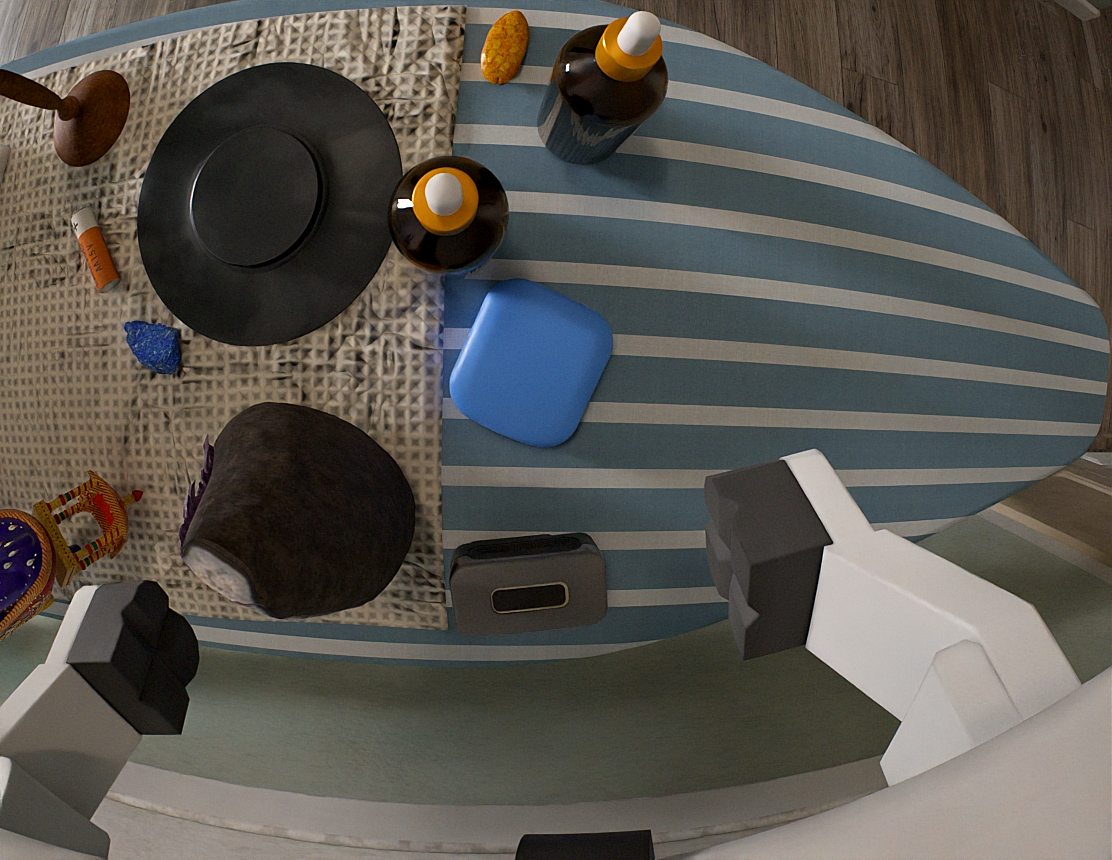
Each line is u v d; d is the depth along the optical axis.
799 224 0.323
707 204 0.316
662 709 0.402
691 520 0.347
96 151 0.267
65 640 0.067
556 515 0.338
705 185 0.314
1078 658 0.396
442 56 0.286
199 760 0.300
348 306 0.306
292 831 0.256
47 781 0.056
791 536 0.064
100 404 0.299
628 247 0.316
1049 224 1.256
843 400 0.344
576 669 0.452
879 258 0.331
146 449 0.307
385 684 0.415
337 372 0.312
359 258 0.300
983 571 0.611
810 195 0.320
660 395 0.332
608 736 0.372
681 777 0.330
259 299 0.298
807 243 0.325
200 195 0.275
